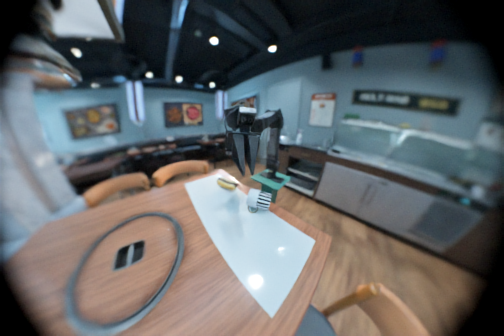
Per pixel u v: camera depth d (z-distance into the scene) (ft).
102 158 5.146
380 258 1.703
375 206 2.625
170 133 10.863
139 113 4.655
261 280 0.616
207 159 11.382
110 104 5.355
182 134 11.964
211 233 1.028
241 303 0.461
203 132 13.927
